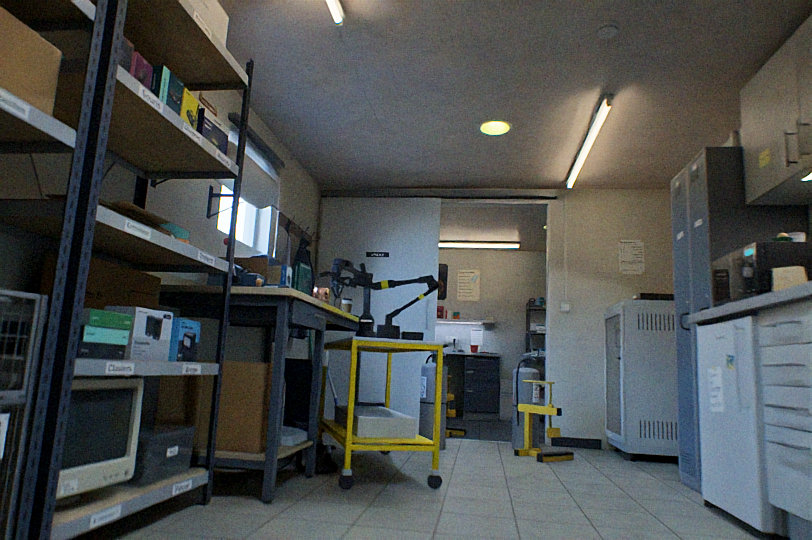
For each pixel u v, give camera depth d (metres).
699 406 2.675
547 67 2.981
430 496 2.528
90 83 1.478
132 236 1.862
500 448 4.266
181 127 1.933
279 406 2.312
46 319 1.507
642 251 4.708
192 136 2.006
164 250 2.081
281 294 2.358
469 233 6.669
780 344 1.963
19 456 1.290
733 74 2.948
